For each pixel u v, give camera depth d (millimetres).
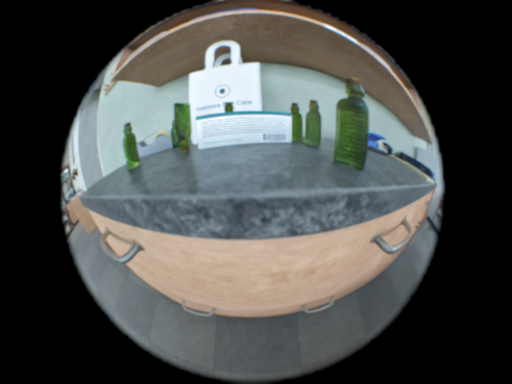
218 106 246
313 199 52
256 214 55
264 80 342
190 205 53
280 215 55
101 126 292
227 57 224
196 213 55
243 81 217
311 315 432
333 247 96
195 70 290
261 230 60
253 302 195
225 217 56
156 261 120
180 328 314
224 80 212
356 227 85
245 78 213
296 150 135
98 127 281
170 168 96
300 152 125
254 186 56
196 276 126
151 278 190
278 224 58
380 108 306
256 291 147
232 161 96
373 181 57
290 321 428
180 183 63
